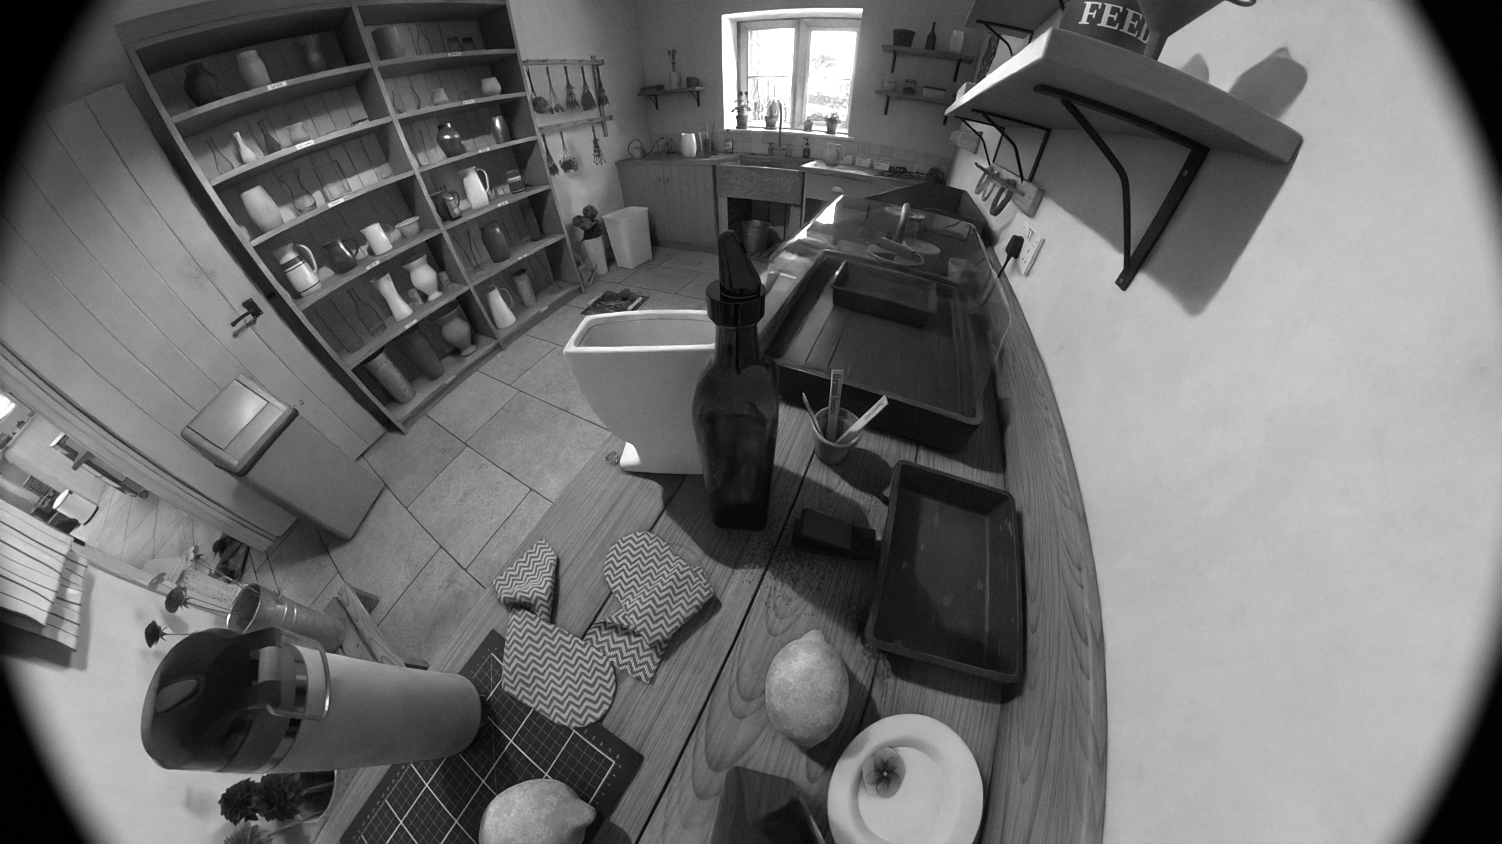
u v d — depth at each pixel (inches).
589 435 63.40
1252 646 3.37
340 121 34.77
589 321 13.01
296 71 23.97
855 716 10.37
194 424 21.28
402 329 55.85
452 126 54.87
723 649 12.13
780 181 92.84
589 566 14.20
